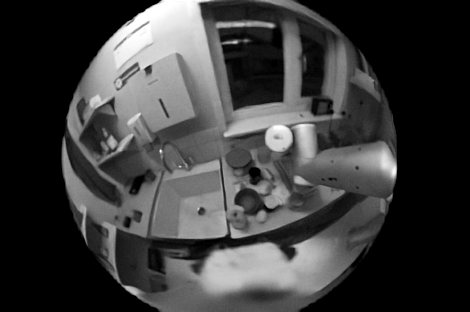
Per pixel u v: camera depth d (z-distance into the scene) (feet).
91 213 0.897
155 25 0.558
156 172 2.923
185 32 0.890
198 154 2.742
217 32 1.203
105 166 1.966
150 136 1.881
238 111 2.551
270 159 2.522
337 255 0.630
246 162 2.089
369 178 0.228
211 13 0.814
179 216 2.874
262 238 0.531
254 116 2.647
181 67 1.163
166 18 0.521
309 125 0.932
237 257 0.321
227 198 2.022
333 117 2.213
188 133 2.293
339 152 0.519
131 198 2.300
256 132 2.499
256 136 2.624
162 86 1.200
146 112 1.400
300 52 1.469
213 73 1.502
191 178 2.805
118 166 2.525
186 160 2.826
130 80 0.946
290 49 1.431
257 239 3.396
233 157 2.250
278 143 1.081
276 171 2.247
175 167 2.983
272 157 2.555
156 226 1.874
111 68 0.745
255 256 0.301
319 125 2.584
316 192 1.591
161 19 0.494
